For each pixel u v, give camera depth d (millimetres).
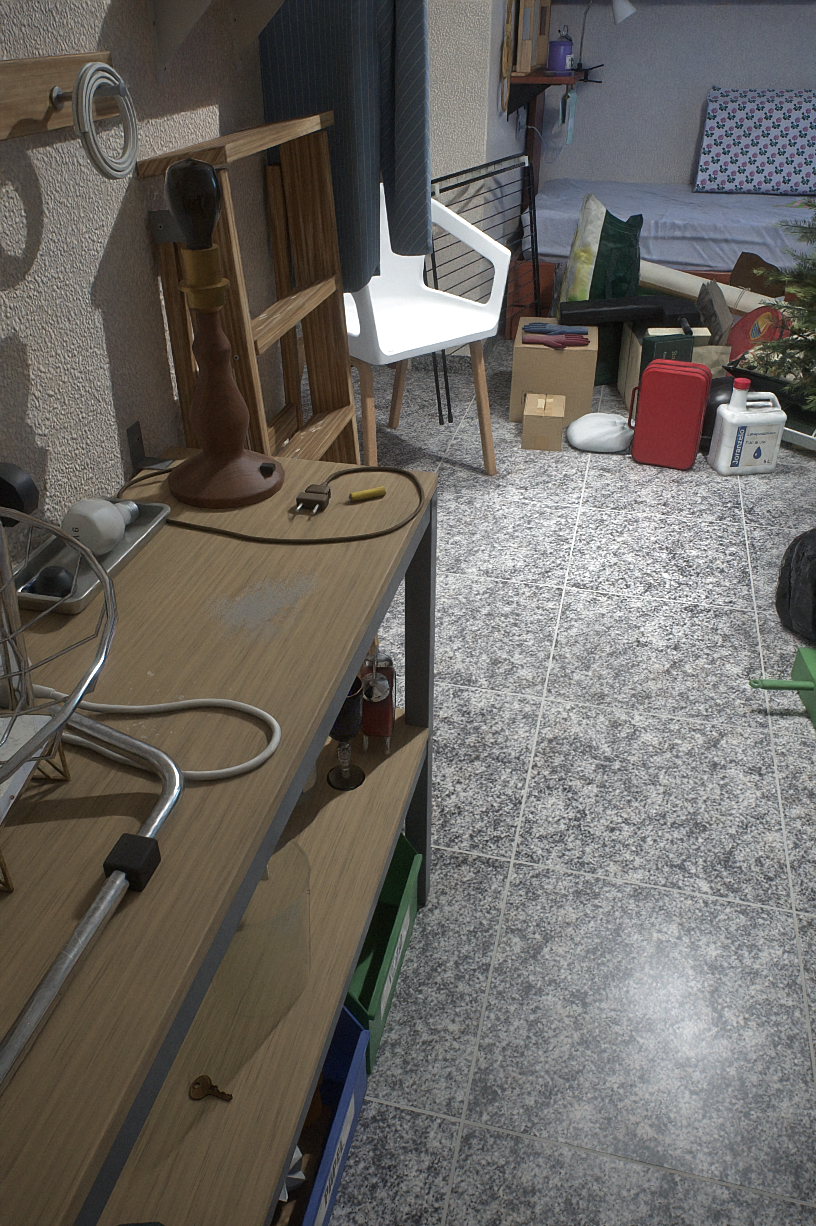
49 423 980
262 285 1486
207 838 646
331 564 959
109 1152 491
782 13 3992
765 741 1874
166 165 1070
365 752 1278
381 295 2860
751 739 1879
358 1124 1237
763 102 4041
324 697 778
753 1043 1332
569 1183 1175
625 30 4157
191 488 1069
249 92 1348
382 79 1410
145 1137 850
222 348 1017
